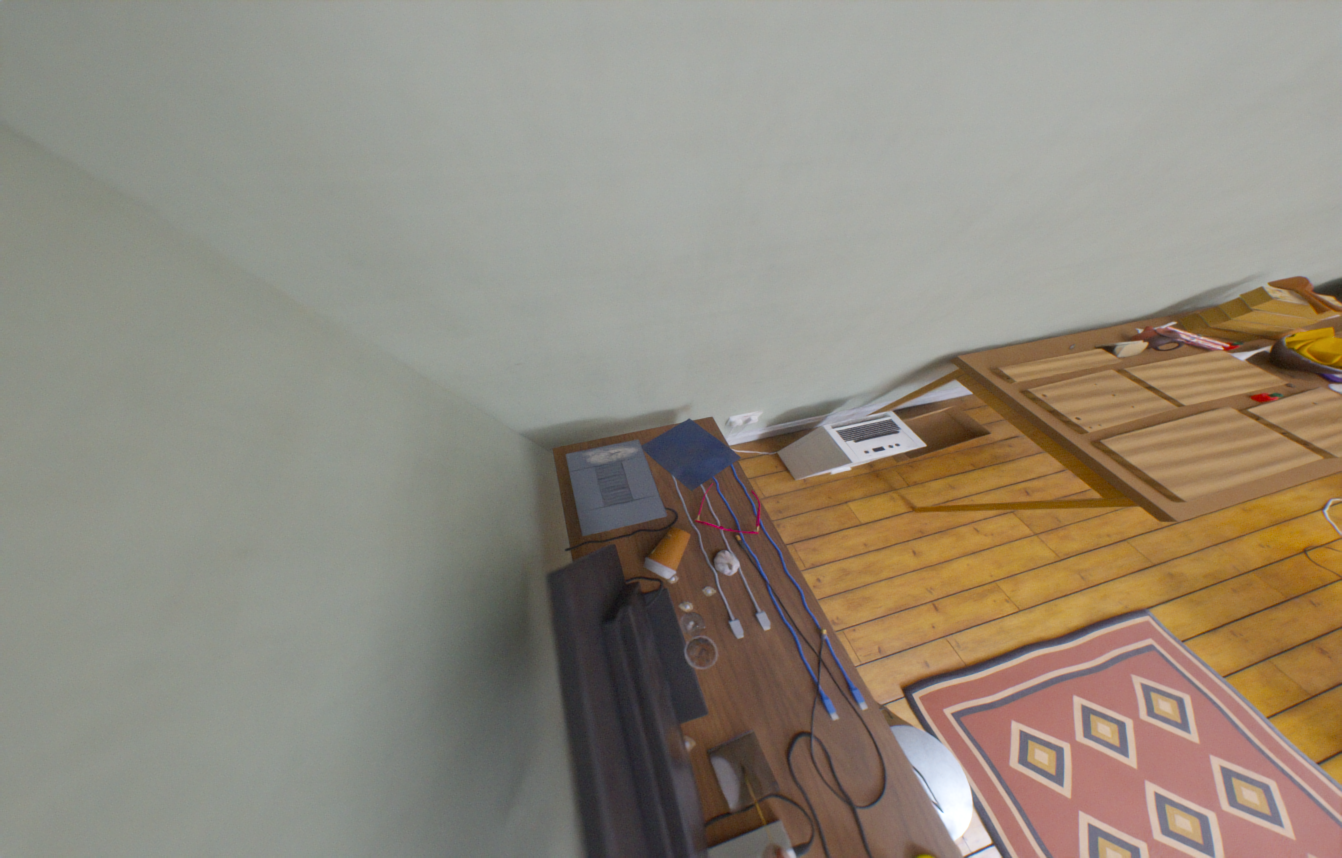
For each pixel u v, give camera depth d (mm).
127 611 153
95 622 144
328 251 269
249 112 185
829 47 217
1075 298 770
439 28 172
